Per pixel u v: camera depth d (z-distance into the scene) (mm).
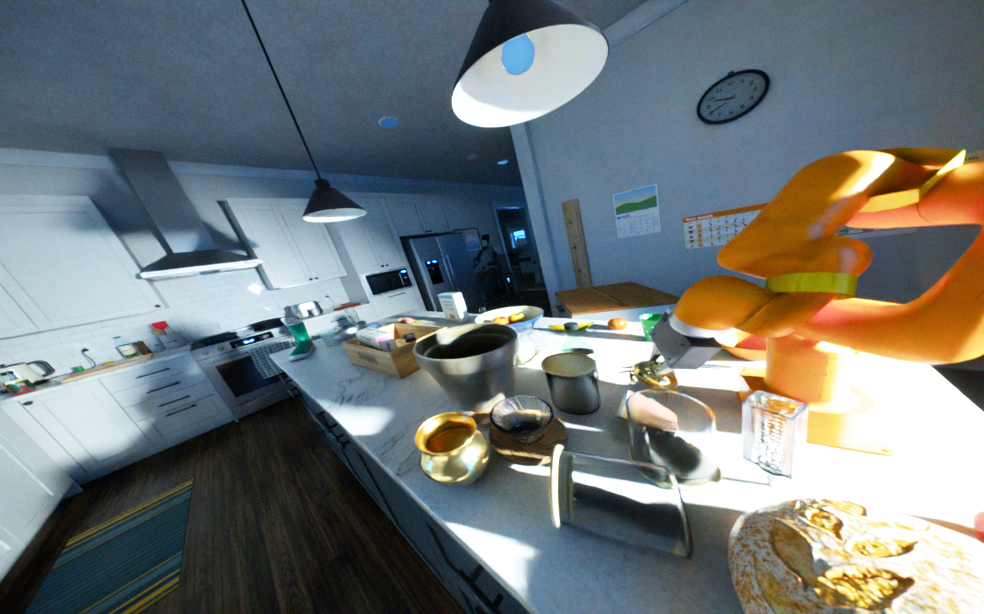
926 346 261
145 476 1761
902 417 404
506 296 4935
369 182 3694
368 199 3074
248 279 2797
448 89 2067
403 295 3402
